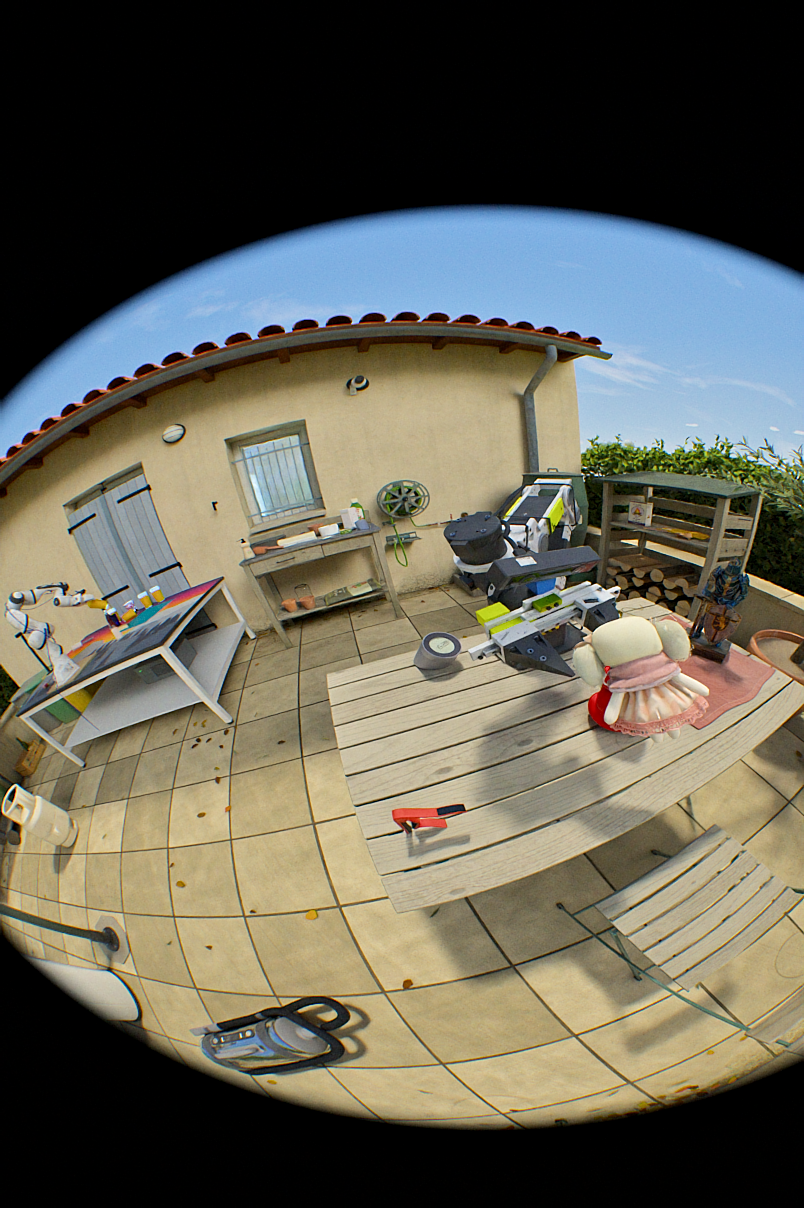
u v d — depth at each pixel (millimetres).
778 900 315
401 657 722
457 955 566
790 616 1299
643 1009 296
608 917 389
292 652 2064
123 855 646
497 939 617
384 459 1870
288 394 1155
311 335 624
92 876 448
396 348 1109
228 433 1194
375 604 2630
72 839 559
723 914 333
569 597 349
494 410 1807
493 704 579
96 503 946
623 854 842
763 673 582
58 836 467
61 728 1351
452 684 630
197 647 1857
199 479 1348
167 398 674
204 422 1022
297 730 1423
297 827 972
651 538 1921
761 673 583
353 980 444
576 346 1117
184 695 1367
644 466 2000
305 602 2068
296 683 1751
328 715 1509
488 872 316
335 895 741
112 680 1589
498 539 327
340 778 1183
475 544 315
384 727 540
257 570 1656
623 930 358
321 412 1384
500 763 474
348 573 2445
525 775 443
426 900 283
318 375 1114
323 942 566
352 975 463
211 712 1552
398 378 1354
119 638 1155
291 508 1919
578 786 418
